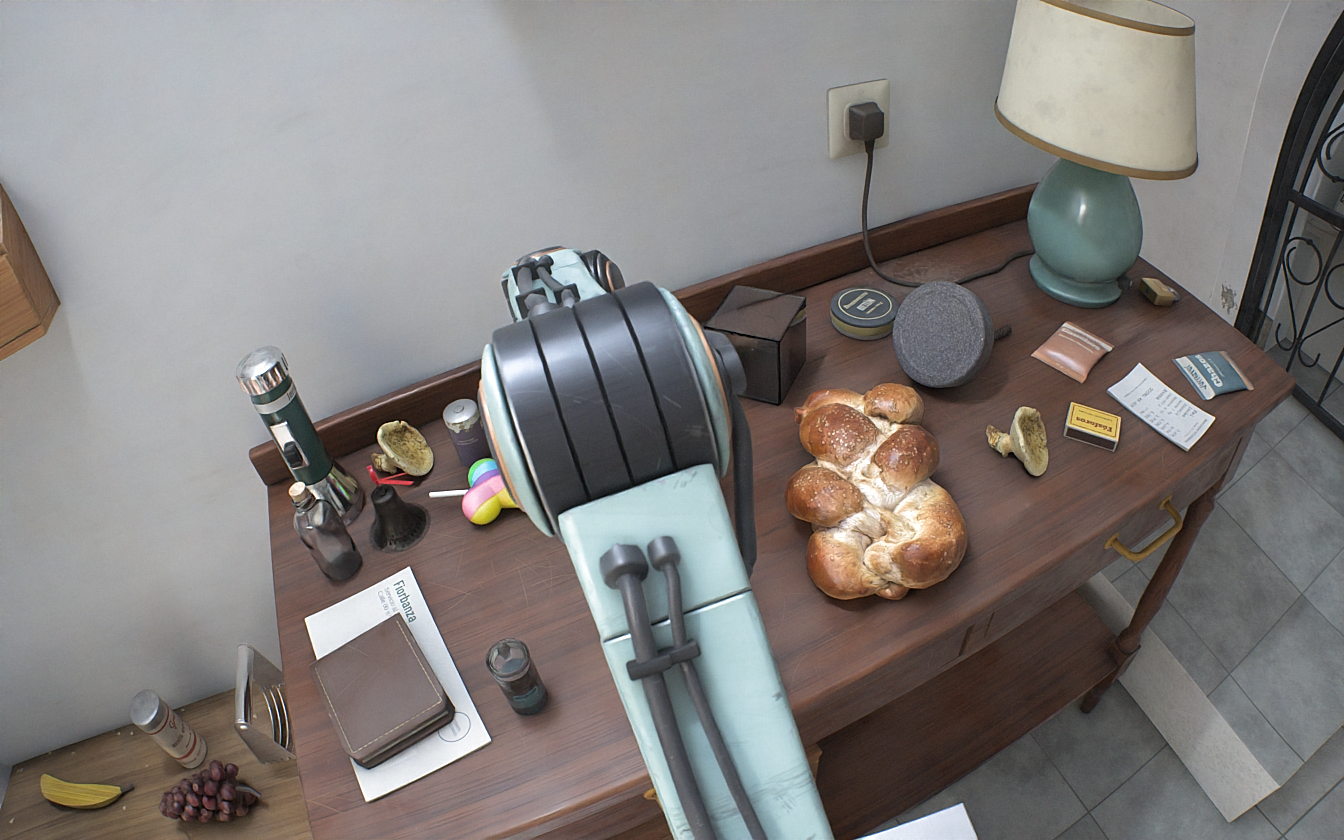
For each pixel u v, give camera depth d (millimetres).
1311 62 1176
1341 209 1270
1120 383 716
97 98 473
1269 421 1452
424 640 599
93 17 434
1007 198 941
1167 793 1084
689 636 212
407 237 694
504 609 617
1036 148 946
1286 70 1224
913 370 739
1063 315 814
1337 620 1056
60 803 750
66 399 612
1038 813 1130
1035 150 947
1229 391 688
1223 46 1391
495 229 728
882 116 784
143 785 804
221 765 774
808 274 885
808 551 592
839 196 869
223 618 863
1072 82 620
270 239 634
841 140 813
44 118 458
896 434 608
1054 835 1092
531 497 213
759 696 212
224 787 735
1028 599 666
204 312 643
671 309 222
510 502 677
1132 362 744
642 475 215
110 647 806
